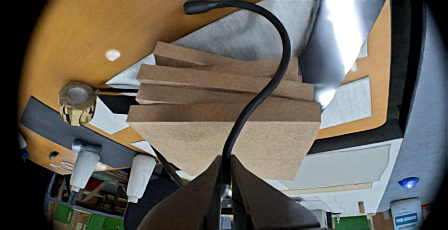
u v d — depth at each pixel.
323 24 0.140
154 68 0.148
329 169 0.400
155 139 0.160
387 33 0.156
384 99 0.230
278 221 0.056
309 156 0.345
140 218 1.146
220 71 0.159
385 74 0.196
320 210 0.905
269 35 0.170
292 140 0.141
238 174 0.093
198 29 0.172
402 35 0.885
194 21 0.167
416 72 0.192
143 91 0.142
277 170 0.202
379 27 0.153
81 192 3.968
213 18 0.163
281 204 0.066
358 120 0.274
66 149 0.529
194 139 0.153
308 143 0.144
